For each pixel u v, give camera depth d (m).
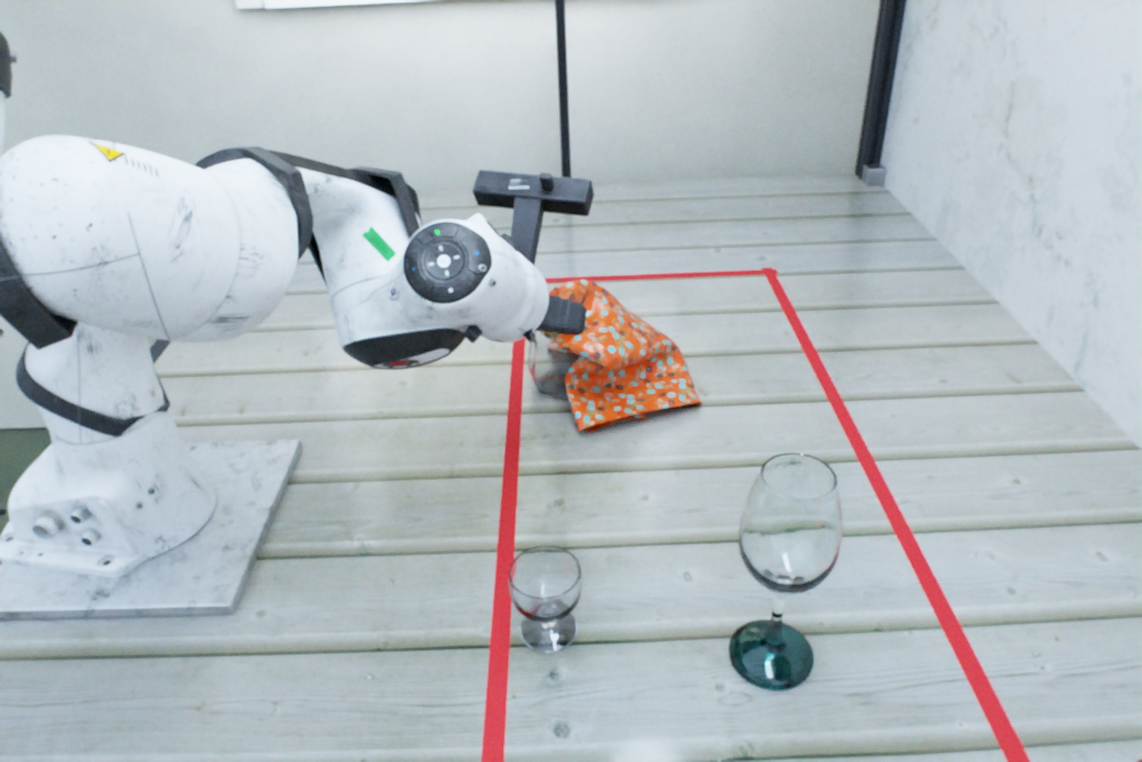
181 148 1.938
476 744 0.671
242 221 0.494
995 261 1.287
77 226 0.402
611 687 0.714
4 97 0.438
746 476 0.947
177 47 1.813
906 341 1.189
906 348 1.173
